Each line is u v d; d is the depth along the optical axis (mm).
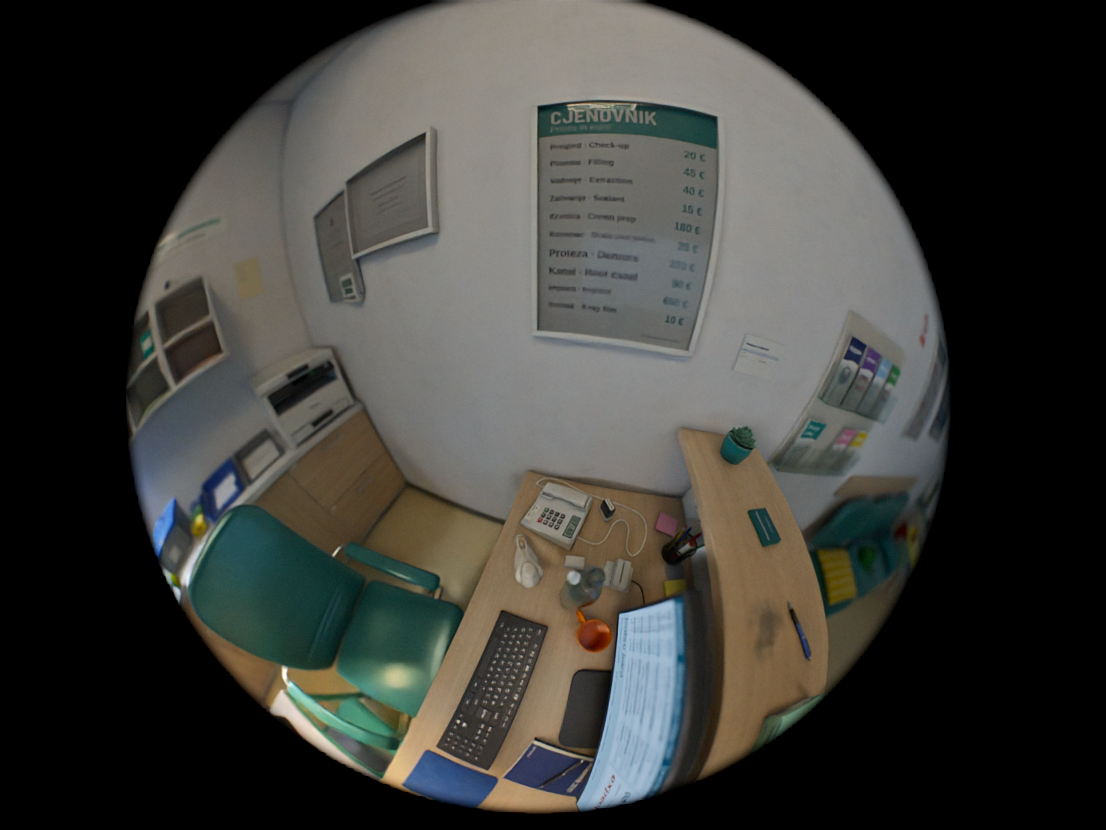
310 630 259
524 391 674
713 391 486
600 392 598
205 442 330
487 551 1178
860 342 206
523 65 152
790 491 549
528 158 315
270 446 651
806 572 163
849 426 318
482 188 375
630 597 448
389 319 671
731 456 421
